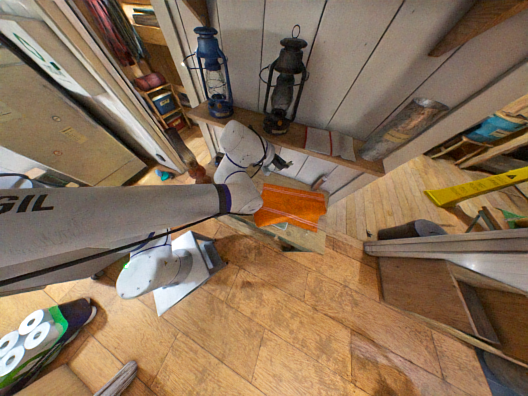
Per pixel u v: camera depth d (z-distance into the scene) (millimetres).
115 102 1044
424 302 896
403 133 324
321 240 638
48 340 791
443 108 287
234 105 603
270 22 348
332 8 292
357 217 1613
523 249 583
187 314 1040
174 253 628
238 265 1253
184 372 876
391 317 1089
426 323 1078
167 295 622
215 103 512
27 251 127
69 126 1071
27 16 694
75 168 1189
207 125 792
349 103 418
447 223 1626
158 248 528
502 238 640
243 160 373
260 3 329
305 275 1232
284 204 718
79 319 920
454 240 787
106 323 990
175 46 487
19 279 109
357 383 885
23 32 634
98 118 1513
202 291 1127
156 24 1450
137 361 894
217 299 1101
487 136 1885
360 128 463
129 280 436
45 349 803
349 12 287
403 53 301
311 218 690
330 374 901
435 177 2098
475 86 296
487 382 913
